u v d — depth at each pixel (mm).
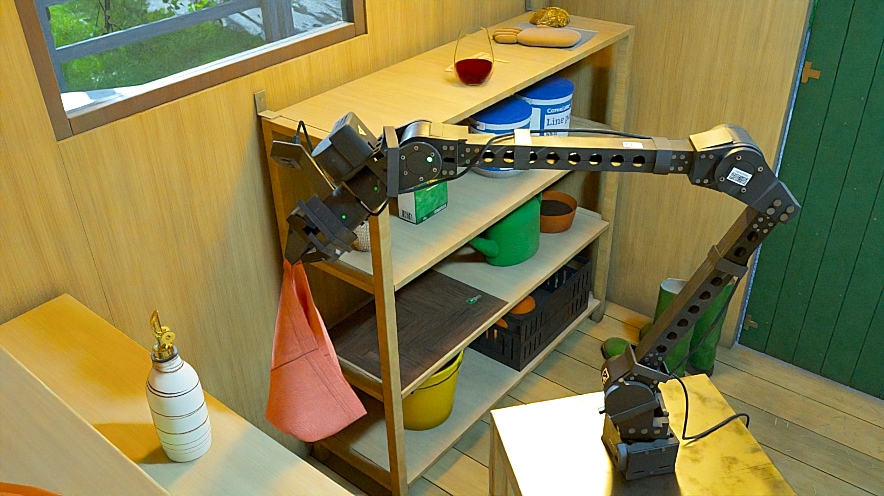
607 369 1161
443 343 1971
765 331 2476
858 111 2003
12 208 1296
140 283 1556
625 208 2589
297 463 1036
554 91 2130
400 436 1871
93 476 250
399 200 1859
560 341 2479
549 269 2253
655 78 2311
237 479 1014
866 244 2141
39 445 262
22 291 1359
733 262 1010
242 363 1868
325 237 956
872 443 2179
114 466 254
